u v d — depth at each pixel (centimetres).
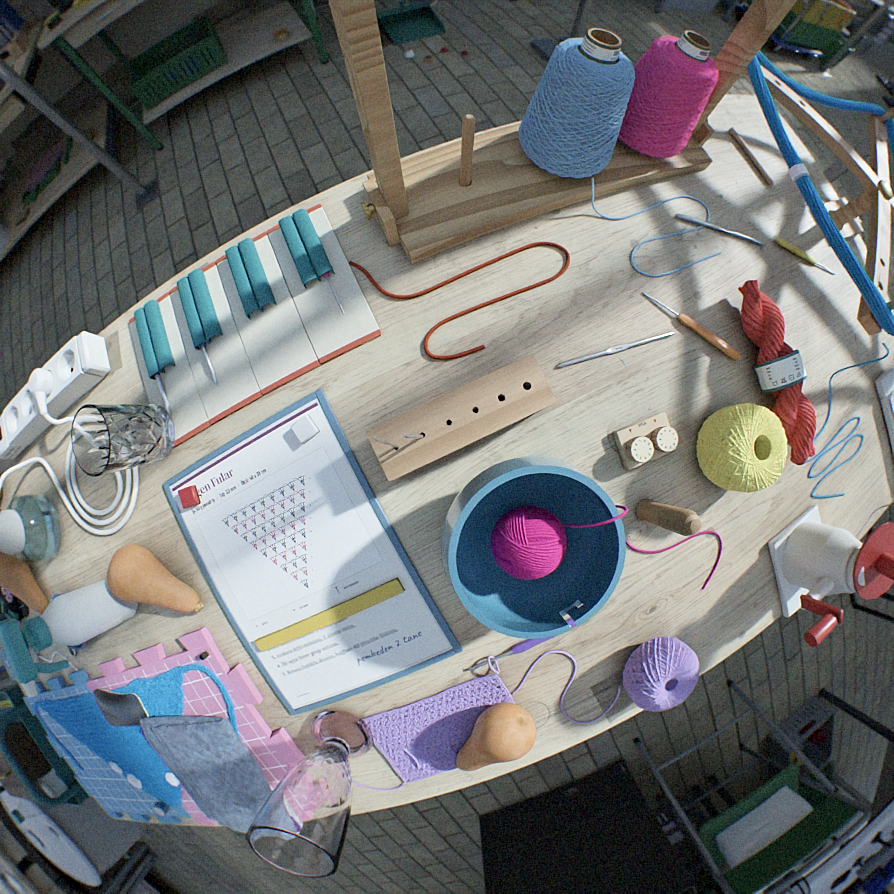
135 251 116.4
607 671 38.5
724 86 27.5
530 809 104.6
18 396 35.1
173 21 87.9
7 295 115.9
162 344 37.9
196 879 107.2
